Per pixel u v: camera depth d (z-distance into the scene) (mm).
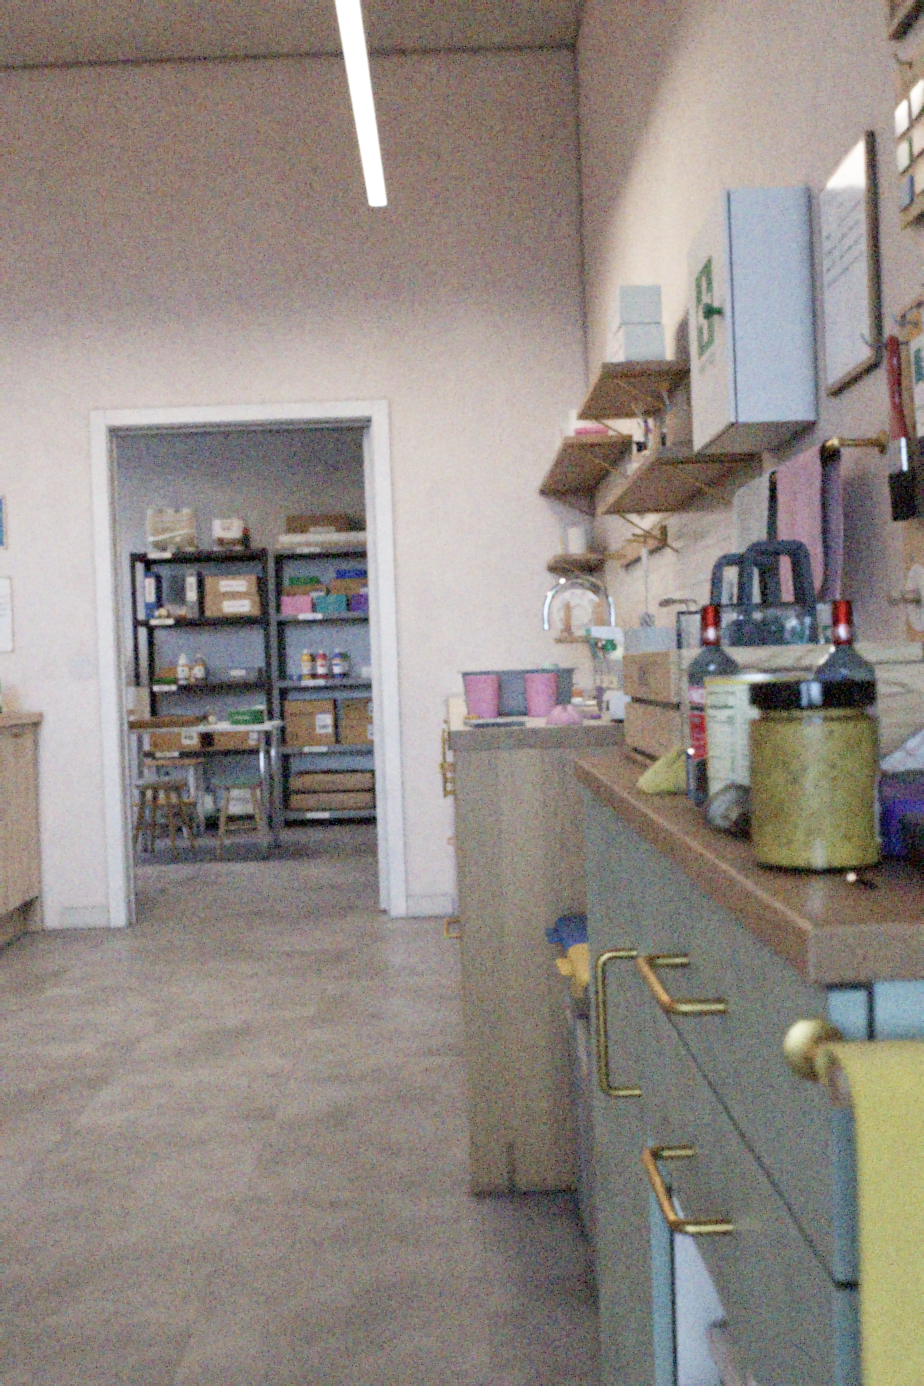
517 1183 2552
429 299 5395
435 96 5378
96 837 5431
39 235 5379
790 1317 675
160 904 5954
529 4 5024
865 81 1831
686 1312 1176
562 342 5402
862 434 1913
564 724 2562
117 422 5383
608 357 3413
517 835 2538
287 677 9159
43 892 5434
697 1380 1178
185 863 7240
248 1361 1948
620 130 4216
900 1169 516
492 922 2541
